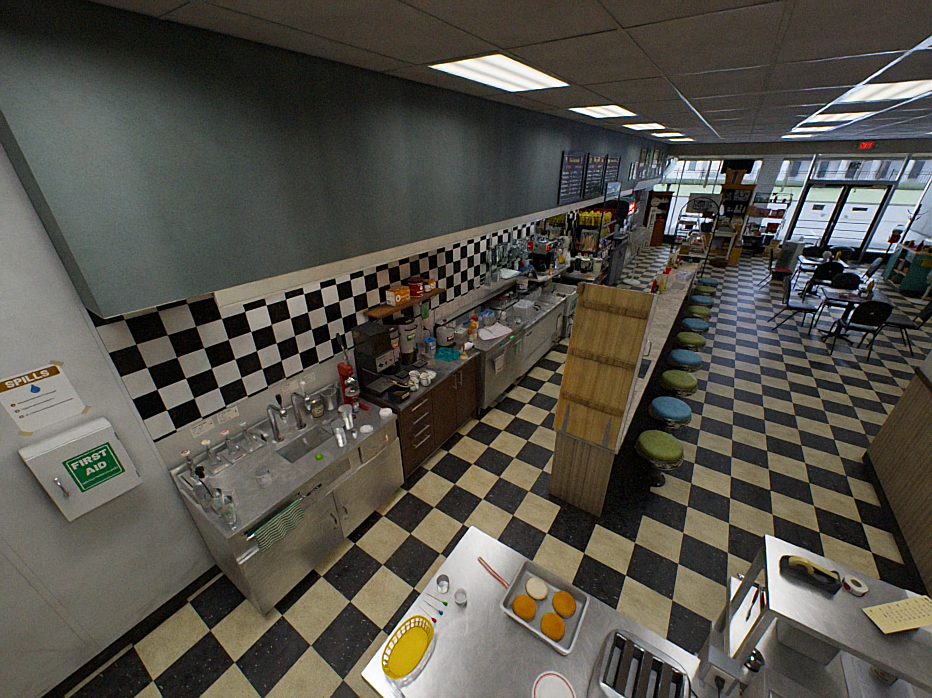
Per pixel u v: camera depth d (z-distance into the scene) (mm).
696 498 3240
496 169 3873
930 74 2532
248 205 1963
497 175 3918
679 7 1422
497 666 1433
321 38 1744
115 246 1569
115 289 1603
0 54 1220
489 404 4260
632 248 11066
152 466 2135
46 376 1686
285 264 2214
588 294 2564
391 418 2885
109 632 2162
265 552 2201
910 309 7363
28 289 1577
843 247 9761
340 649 2241
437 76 2542
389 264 3299
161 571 2322
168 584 2378
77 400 1794
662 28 1641
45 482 1679
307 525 2429
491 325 4438
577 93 3180
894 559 2738
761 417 4264
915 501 2779
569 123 5119
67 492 1750
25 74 1271
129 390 1952
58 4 1292
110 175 1503
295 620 2384
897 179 9838
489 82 2743
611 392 2615
